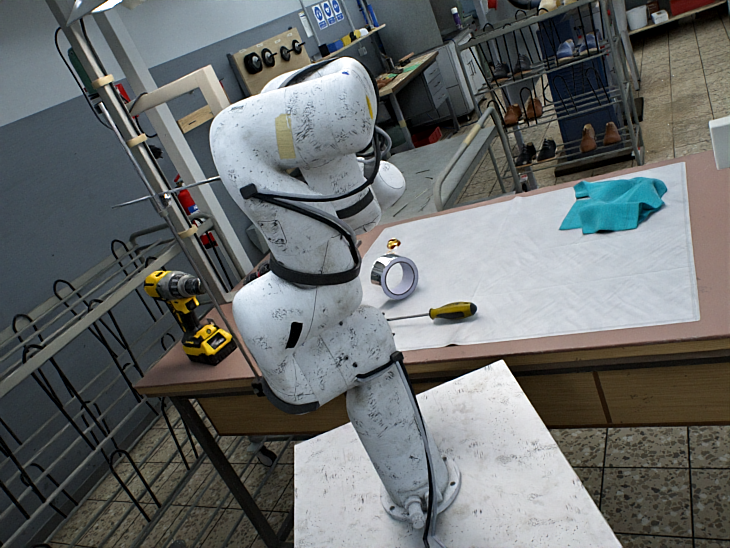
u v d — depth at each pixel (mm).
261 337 681
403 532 847
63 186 3220
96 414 3183
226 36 4537
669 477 1844
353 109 614
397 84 5339
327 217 638
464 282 1415
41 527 2851
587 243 1346
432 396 1092
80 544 2742
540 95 6542
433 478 760
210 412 1721
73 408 3081
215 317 1870
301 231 640
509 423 953
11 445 2800
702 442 1906
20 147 3051
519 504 811
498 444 923
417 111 6202
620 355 1023
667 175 1482
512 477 856
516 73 3536
